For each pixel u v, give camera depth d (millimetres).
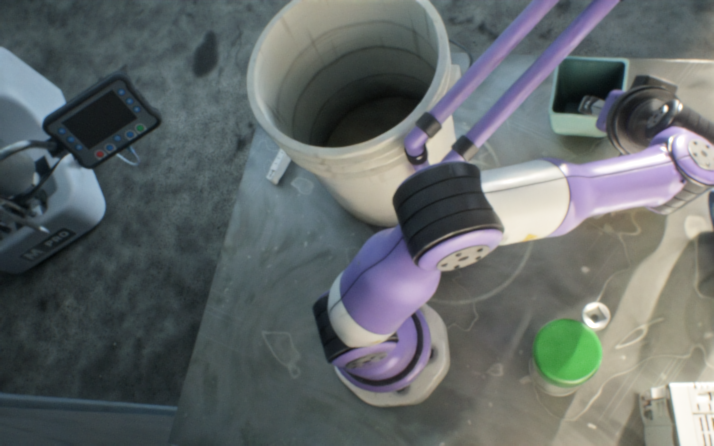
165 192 2067
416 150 575
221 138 2082
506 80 880
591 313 719
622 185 425
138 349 1898
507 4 1972
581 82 808
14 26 2535
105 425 960
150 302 1942
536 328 758
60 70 2383
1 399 917
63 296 2033
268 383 821
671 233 755
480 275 797
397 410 768
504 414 735
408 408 765
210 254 1944
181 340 1871
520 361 750
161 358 1868
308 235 879
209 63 2205
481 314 781
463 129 872
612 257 763
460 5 2016
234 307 871
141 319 1930
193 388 846
